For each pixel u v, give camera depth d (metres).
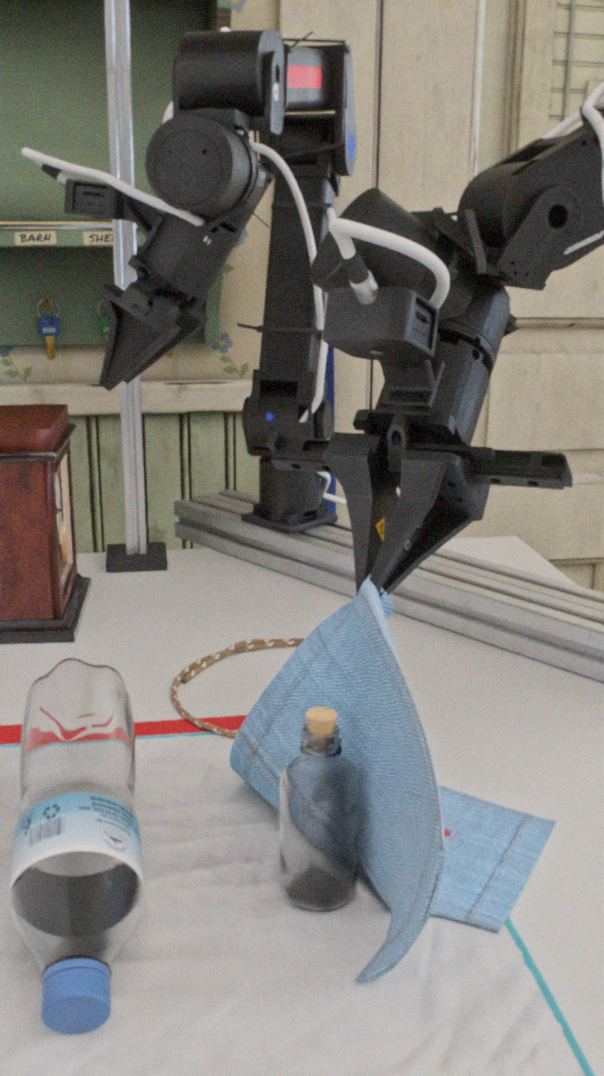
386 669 0.476
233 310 1.245
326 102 0.927
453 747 0.666
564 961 0.470
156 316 0.734
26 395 1.211
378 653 0.484
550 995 0.448
